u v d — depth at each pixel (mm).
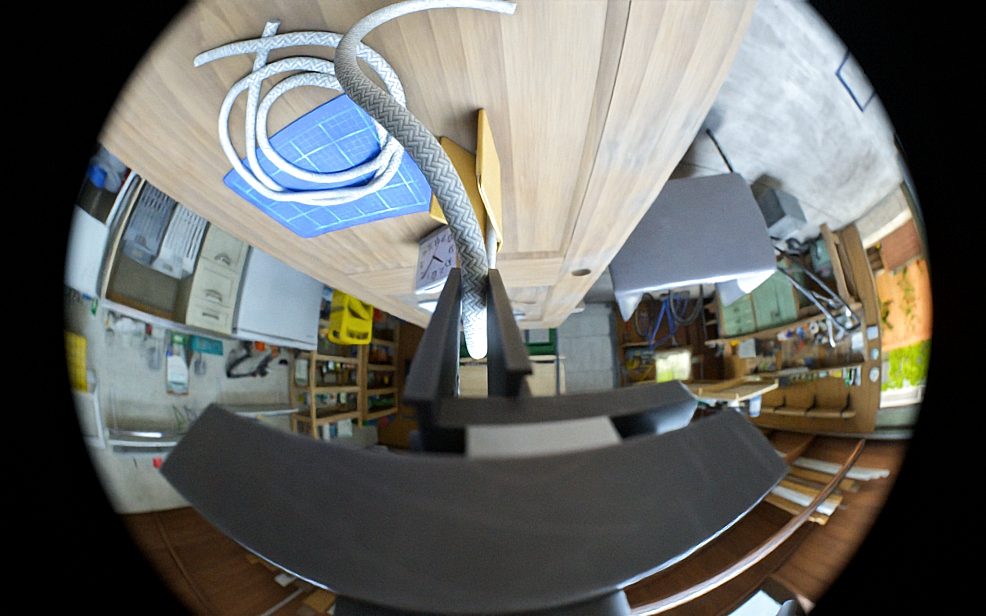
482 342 122
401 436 3745
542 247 498
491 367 74
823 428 919
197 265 802
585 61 136
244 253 1218
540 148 248
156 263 551
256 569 470
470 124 214
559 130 220
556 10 92
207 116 84
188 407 807
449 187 77
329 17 69
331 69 113
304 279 1917
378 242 448
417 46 121
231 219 258
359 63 123
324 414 2484
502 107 194
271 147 171
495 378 60
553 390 2200
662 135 192
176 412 667
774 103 363
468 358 2352
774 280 1791
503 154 259
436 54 132
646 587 1047
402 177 282
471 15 99
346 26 84
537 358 2285
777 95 314
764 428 2115
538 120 209
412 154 73
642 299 3748
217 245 959
